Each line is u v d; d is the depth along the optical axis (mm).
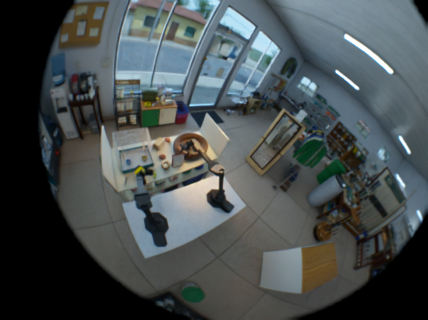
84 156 682
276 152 2208
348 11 857
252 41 2854
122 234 470
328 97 5584
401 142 2171
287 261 711
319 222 1872
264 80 4630
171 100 2104
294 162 3211
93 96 829
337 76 4349
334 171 2861
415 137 986
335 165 2899
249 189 2080
